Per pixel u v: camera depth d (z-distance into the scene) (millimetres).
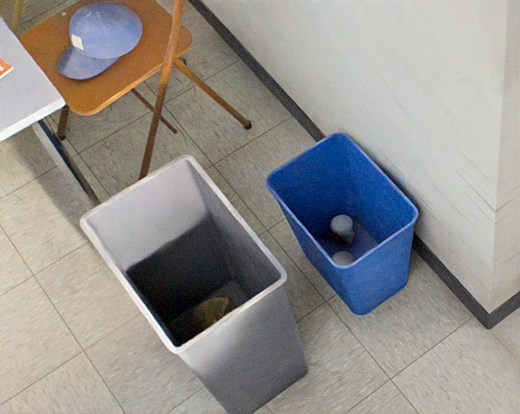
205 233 2423
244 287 2631
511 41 1559
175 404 2478
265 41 2730
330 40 2257
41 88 2072
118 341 2568
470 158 1969
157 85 3014
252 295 2589
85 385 2504
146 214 2219
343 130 2611
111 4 2493
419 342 2566
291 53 2587
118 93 2426
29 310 2615
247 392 2333
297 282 2658
